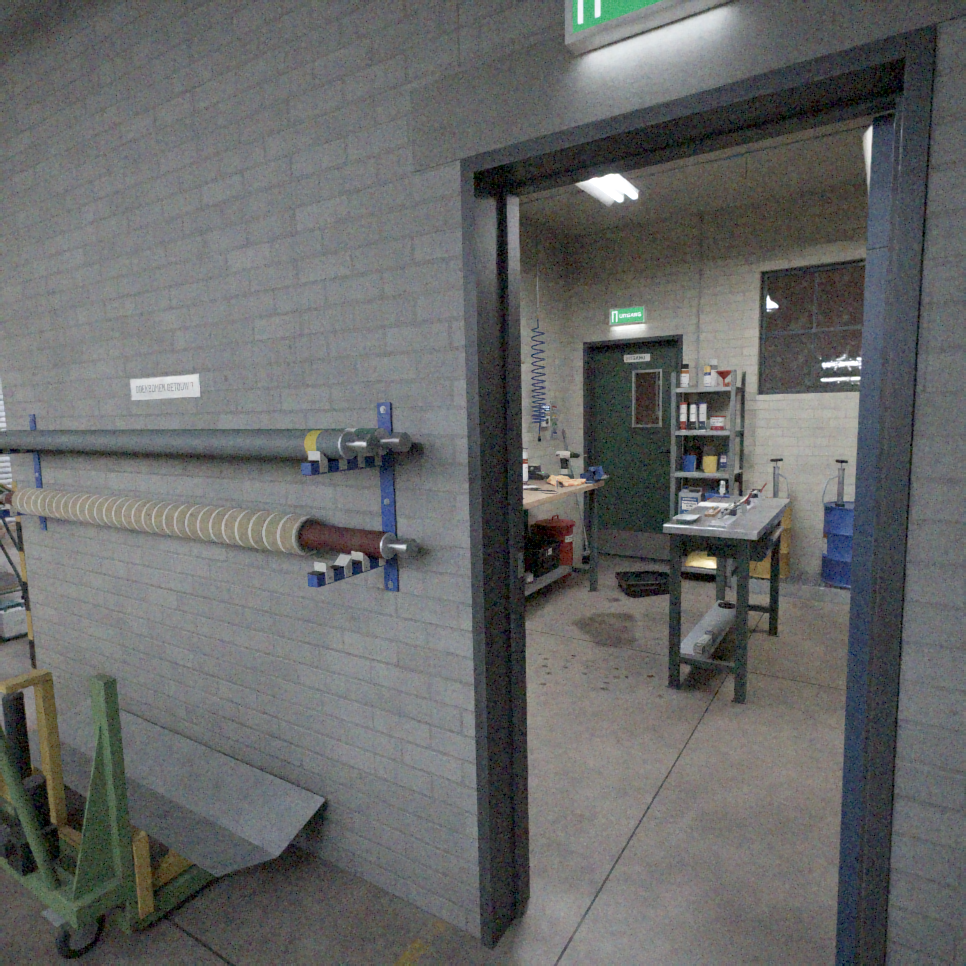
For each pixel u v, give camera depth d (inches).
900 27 42.12
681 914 74.02
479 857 69.21
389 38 64.23
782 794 96.07
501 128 58.48
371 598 74.34
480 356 62.62
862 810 53.15
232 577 88.38
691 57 49.15
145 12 84.78
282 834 78.33
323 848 84.18
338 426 74.13
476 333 62.01
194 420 89.08
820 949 68.95
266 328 78.94
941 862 46.28
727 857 83.08
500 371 65.93
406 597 71.38
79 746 101.84
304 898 77.85
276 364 78.68
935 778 45.89
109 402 100.59
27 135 104.94
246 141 77.12
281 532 73.15
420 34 62.22
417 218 64.83
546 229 223.23
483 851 68.81
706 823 89.85
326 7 68.16
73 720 108.42
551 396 232.18
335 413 74.16
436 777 71.94
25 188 107.27
